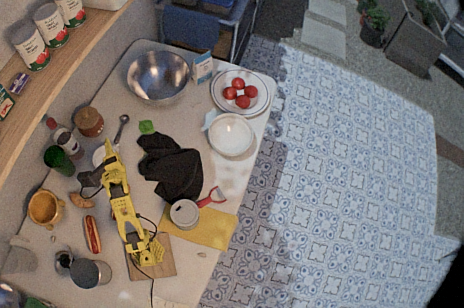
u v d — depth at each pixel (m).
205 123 1.112
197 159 1.000
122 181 0.658
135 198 0.969
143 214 0.940
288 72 2.178
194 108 1.147
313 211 1.622
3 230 0.816
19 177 0.864
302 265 1.452
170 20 1.317
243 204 1.673
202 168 1.004
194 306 0.776
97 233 0.881
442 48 1.712
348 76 2.166
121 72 1.251
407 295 1.189
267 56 2.264
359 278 1.350
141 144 1.060
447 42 2.262
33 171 0.940
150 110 1.147
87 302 0.774
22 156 0.855
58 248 0.870
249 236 1.571
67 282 0.807
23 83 0.590
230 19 1.308
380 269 1.352
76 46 0.662
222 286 1.424
